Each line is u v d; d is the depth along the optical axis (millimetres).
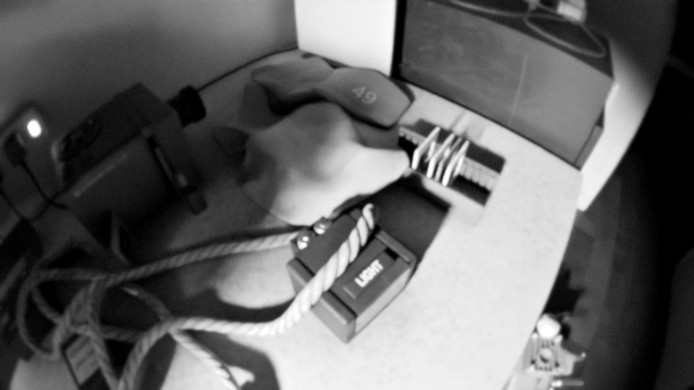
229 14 470
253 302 261
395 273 217
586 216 1272
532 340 700
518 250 291
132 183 274
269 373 221
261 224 316
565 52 312
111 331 203
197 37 449
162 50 412
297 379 219
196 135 415
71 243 269
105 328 201
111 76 363
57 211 324
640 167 1524
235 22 489
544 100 373
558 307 993
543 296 257
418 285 272
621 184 1416
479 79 429
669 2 436
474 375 216
